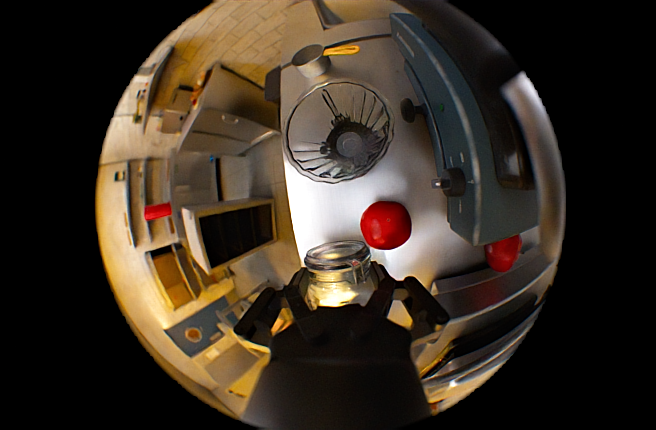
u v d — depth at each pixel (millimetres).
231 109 615
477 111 52
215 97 481
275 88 619
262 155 1398
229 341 1473
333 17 241
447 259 162
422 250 177
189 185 1180
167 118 378
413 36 51
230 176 1680
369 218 143
